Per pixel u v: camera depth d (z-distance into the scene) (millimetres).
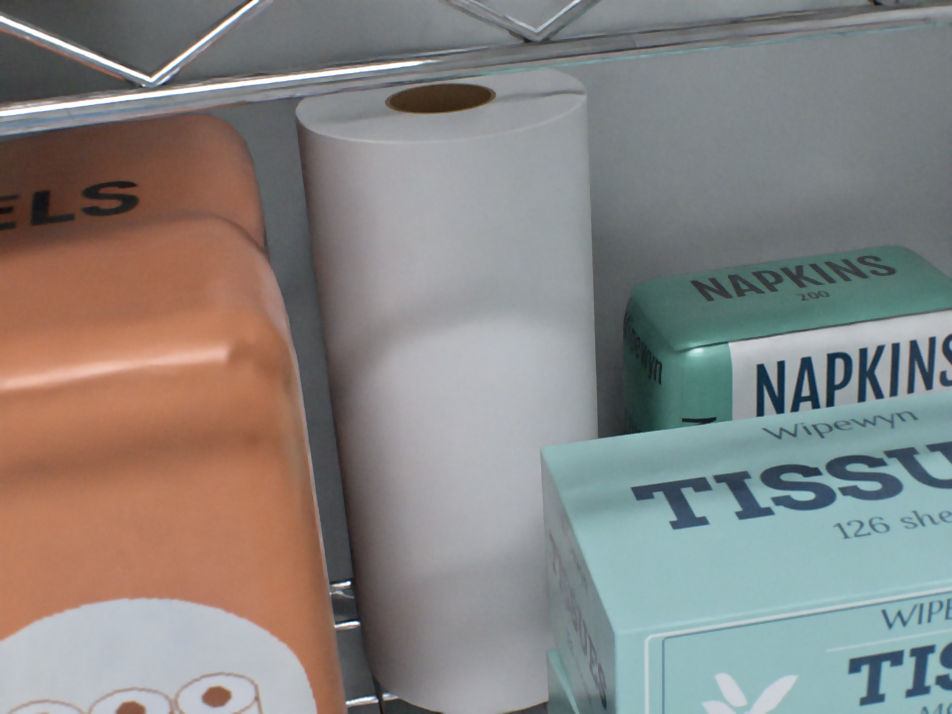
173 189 486
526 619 633
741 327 637
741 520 481
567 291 581
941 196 763
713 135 719
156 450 381
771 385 643
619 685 439
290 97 253
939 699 464
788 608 436
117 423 375
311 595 420
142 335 379
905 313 647
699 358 633
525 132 537
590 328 610
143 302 392
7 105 244
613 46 261
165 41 642
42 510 382
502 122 545
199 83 249
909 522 473
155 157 514
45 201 482
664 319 650
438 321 562
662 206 731
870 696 458
